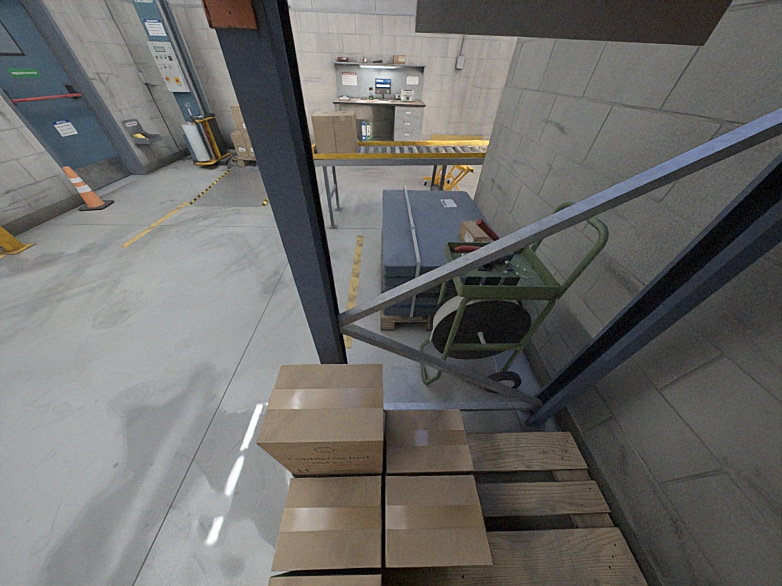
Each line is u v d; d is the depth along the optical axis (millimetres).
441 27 351
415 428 837
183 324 1716
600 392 1051
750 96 624
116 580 865
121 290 1948
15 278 2018
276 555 611
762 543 596
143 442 1182
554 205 1343
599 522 925
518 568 819
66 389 1358
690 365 744
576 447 1090
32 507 998
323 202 3287
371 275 2173
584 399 1134
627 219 941
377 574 594
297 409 566
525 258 1095
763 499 596
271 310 1835
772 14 587
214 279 2076
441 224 1726
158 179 3757
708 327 704
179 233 2608
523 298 927
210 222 2802
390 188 3728
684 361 759
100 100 3235
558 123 1315
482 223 887
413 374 1485
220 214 2954
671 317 678
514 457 1056
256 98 334
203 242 2492
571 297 1218
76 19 2961
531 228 533
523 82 1645
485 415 1320
